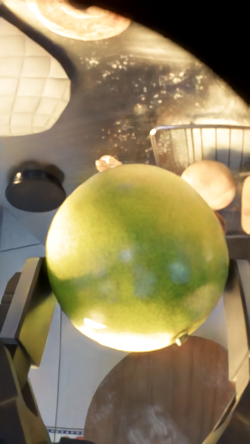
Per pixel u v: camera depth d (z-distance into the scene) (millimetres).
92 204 79
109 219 74
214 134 231
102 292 80
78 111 266
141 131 274
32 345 104
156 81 192
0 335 97
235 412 52
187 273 68
